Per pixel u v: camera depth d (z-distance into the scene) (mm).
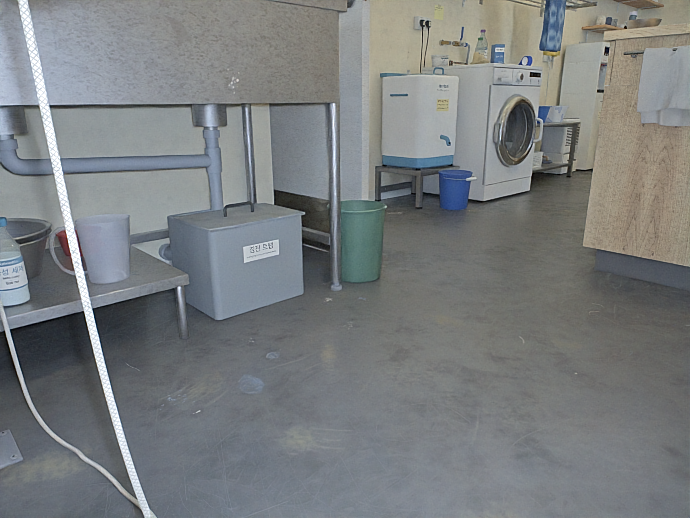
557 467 914
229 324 1513
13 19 988
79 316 1577
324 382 1197
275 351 1347
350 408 1094
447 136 3167
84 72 1090
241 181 2075
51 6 1025
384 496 850
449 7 3494
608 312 1581
